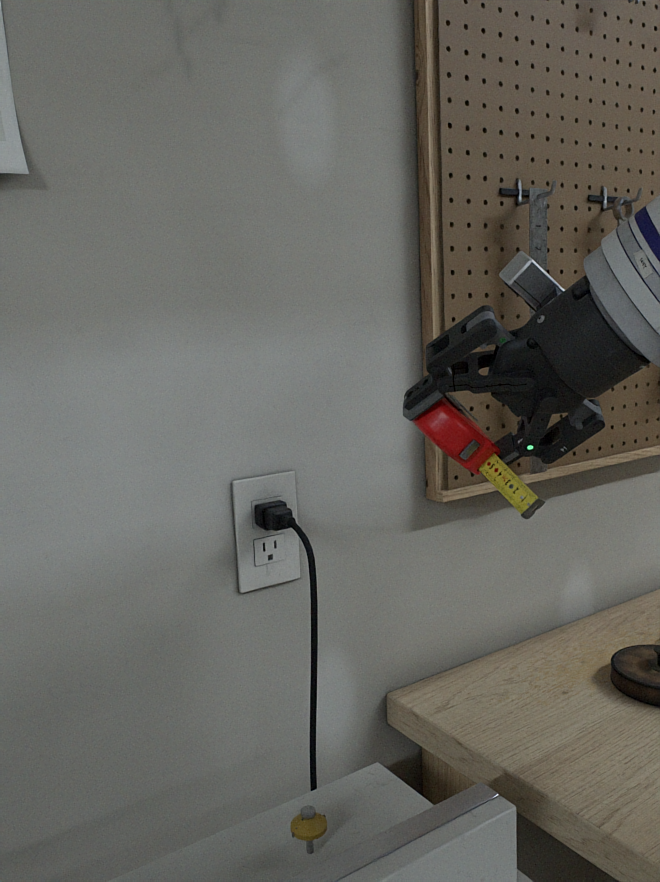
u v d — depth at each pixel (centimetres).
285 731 80.3
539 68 86.7
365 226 79.1
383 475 83.9
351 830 67.2
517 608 98.6
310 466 78.5
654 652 89.5
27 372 62.2
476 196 83.5
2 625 63.2
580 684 87.3
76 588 66.4
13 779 65.1
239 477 74.0
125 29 63.6
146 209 66.2
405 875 50.7
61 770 67.4
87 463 65.7
